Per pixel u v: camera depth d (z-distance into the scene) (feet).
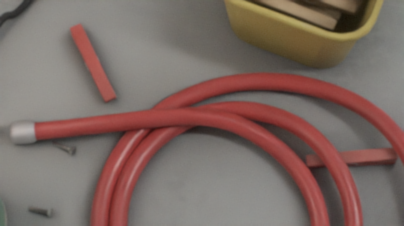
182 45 2.485
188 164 2.356
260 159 2.363
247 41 2.465
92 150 2.368
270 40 2.390
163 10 2.526
